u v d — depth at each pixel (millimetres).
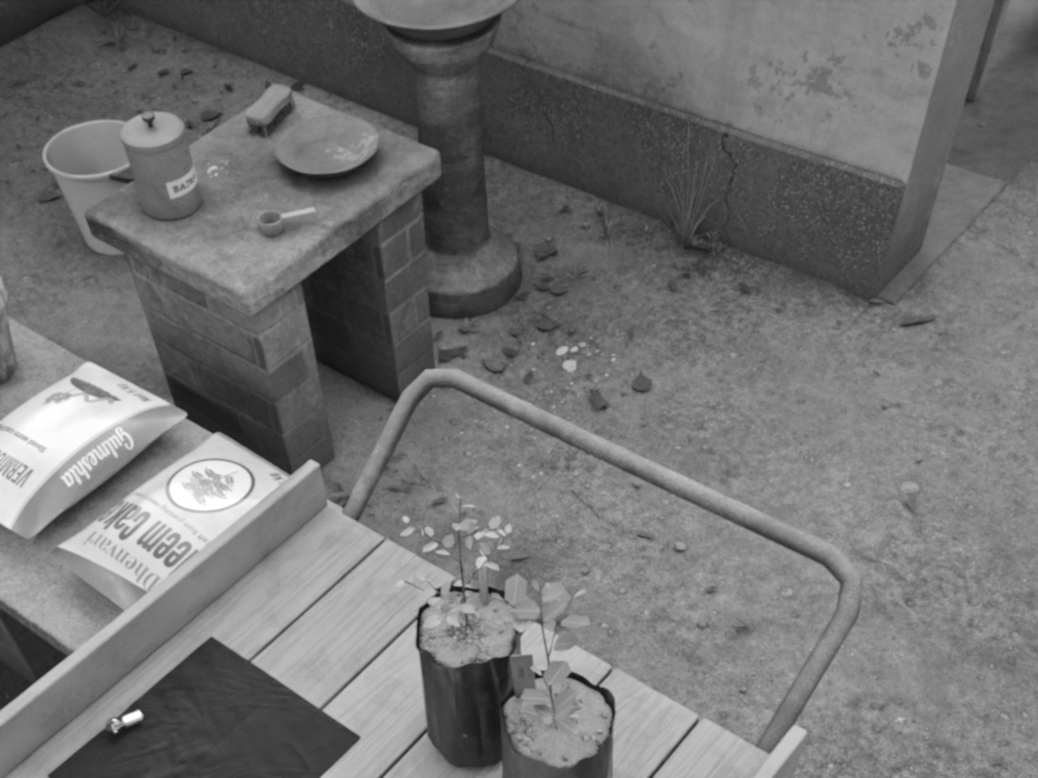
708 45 2917
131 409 2119
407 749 1415
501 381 2982
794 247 3098
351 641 1515
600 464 2785
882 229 2915
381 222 2573
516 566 2612
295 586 1577
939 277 3099
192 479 1983
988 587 2486
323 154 2555
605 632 2484
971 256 3136
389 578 1575
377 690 1466
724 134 3020
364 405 2961
